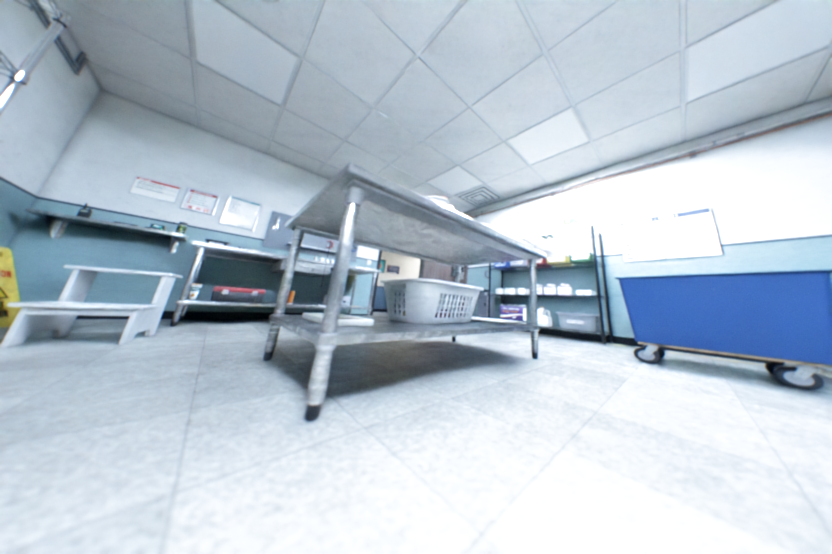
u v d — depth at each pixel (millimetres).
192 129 2430
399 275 6449
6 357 844
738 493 388
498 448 473
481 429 542
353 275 3433
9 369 734
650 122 2062
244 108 2174
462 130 2287
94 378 703
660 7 1292
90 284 1301
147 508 301
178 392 642
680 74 1645
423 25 1441
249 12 1428
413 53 1607
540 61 1610
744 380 1144
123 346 1092
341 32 1506
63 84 1682
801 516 349
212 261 2401
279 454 417
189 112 2263
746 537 310
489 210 3821
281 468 384
